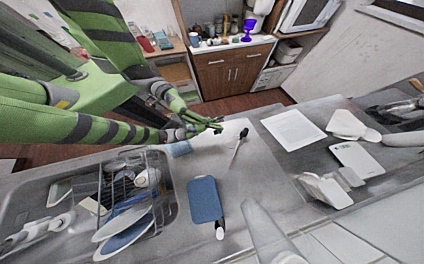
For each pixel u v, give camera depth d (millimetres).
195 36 738
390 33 694
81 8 131
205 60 905
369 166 420
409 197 303
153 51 761
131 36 177
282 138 492
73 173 493
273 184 407
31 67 344
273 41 904
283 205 377
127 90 417
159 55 756
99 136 163
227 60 967
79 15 137
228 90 1456
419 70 660
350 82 961
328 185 324
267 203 379
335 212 307
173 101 220
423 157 452
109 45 168
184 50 776
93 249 336
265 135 499
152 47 744
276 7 767
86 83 377
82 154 1270
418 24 603
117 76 394
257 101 1639
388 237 224
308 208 353
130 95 437
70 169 433
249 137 495
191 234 342
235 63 1027
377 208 296
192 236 340
